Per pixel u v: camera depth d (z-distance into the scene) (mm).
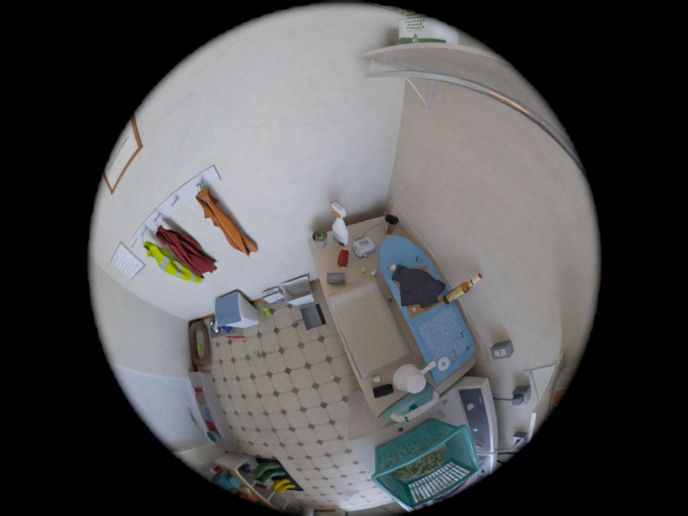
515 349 307
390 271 747
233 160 488
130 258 347
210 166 444
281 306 1649
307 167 687
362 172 826
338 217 759
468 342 537
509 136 170
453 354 520
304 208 900
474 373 557
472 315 585
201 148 352
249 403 1035
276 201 780
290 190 761
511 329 346
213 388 1020
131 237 302
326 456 736
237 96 261
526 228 252
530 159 142
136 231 315
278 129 471
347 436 906
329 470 595
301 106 418
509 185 265
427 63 147
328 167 730
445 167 502
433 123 425
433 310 639
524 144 134
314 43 155
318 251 915
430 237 779
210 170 447
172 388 546
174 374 684
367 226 1007
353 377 1270
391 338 629
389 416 427
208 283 1040
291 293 1657
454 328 582
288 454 705
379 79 364
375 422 512
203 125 277
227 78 163
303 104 413
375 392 498
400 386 484
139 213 289
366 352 604
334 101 438
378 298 716
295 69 257
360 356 594
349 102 456
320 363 1346
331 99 426
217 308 1160
